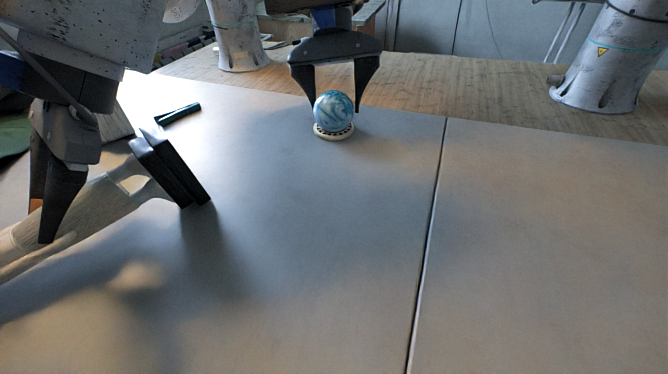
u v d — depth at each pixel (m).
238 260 0.276
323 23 0.398
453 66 0.845
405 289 0.249
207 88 0.574
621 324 0.225
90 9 0.201
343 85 0.769
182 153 0.410
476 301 0.240
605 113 0.615
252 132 0.447
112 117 0.418
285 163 0.386
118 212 0.276
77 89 0.224
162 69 0.888
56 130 0.206
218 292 0.252
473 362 0.208
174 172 0.289
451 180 0.352
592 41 0.596
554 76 0.671
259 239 0.293
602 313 0.231
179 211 0.326
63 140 0.199
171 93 0.560
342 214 0.316
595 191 0.332
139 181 0.367
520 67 0.823
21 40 0.210
